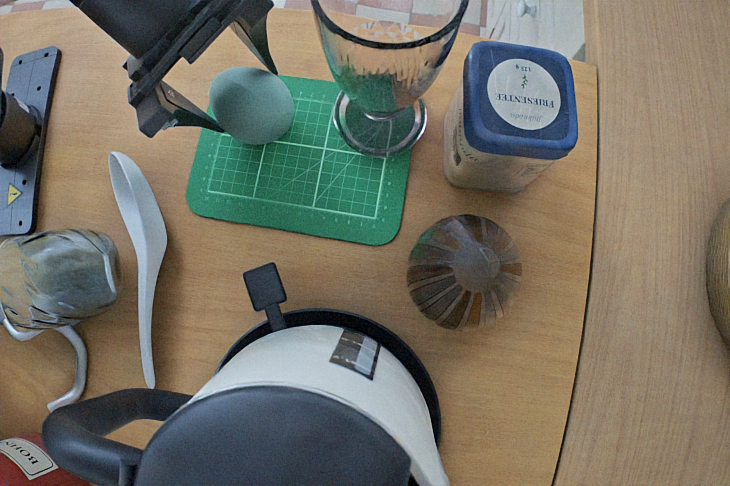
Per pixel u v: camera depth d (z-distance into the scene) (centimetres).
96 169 41.1
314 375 19.7
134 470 16.4
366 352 27.6
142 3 25.1
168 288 39.5
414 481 32.1
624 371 38.3
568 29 59.9
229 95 35.7
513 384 38.2
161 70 26.4
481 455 37.4
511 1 96.6
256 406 16.5
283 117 36.8
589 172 40.9
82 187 40.9
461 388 38.2
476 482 37.0
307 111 41.5
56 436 17.9
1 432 37.2
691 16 43.9
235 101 35.6
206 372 38.5
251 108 35.6
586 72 42.4
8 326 37.0
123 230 40.2
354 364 23.5
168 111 27.3
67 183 40.9
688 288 39.3
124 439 37.5
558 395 38.0
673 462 36.8
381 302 39.3
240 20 28.1
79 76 42.6
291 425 16.3
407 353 36.6
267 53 34.5
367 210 40.2
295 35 42.9
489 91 30.1
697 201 40.5
